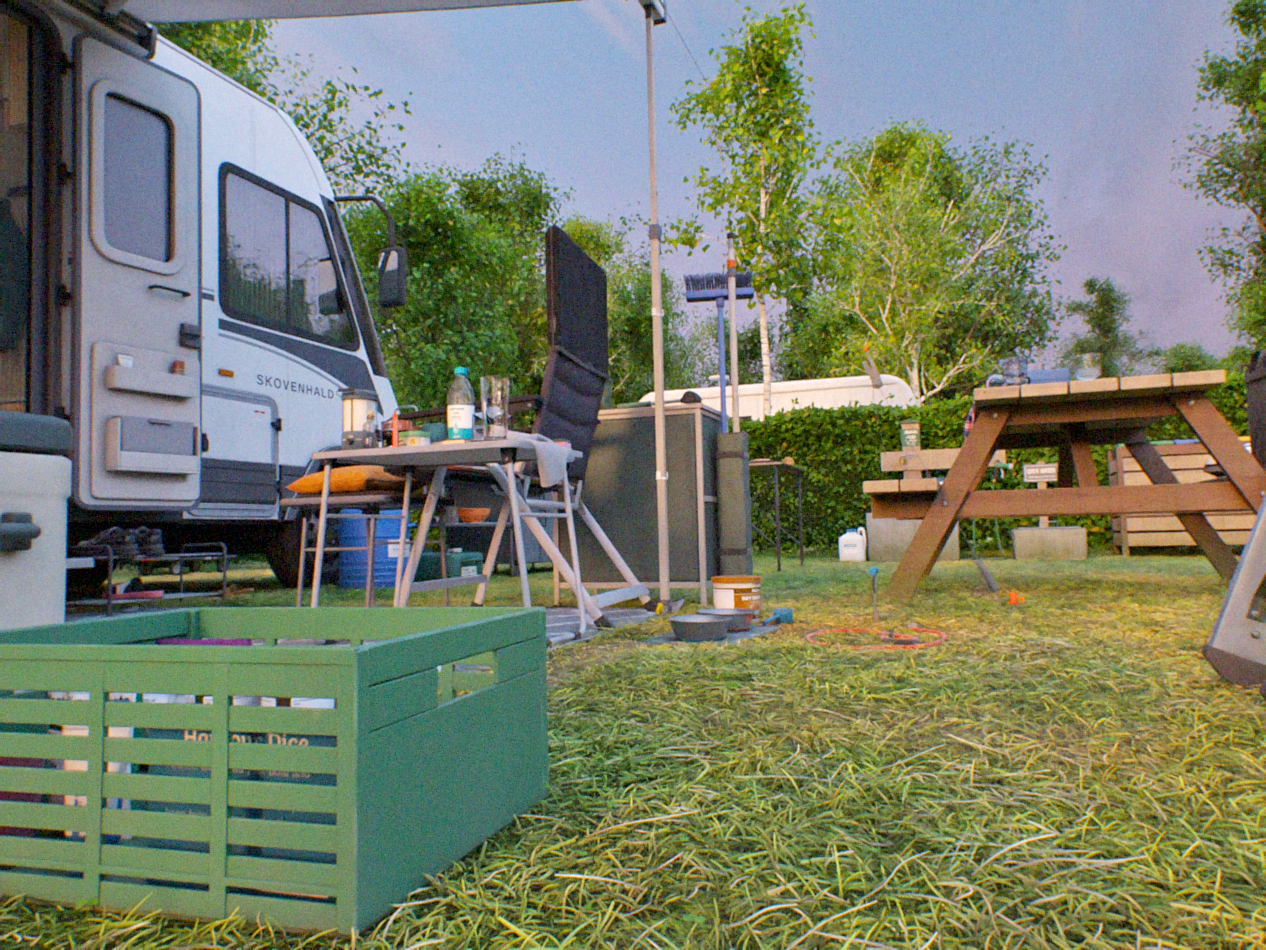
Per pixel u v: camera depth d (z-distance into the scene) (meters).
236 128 4.696
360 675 0.644
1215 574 4.477
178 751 0.684
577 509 3.211
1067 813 0.876
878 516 3.392
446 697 0.989
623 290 38.329
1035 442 4.245
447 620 0.993
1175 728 1.166
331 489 2.978
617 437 3.392
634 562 3.340
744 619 2.454
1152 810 0.851
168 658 0.689
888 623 2.626
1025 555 6.935
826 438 8.248
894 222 18.189
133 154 3.993
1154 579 4.168
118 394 3.827
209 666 0.679
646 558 3.325
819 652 1.986
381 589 4.591
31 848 0.721
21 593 1.083
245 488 4.589
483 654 0.979
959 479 3.256
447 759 0.757
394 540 4.793
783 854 0.766
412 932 0.638
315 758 0.648
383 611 1.018
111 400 3.800
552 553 2.622
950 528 4.398
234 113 4.689
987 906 0.621
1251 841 0.737
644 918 0.657
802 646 2.108
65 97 3.819
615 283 38.991
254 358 4.729
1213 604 2.988
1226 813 0.836
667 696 1.492
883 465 7.810
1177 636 2.194
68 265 3.787
